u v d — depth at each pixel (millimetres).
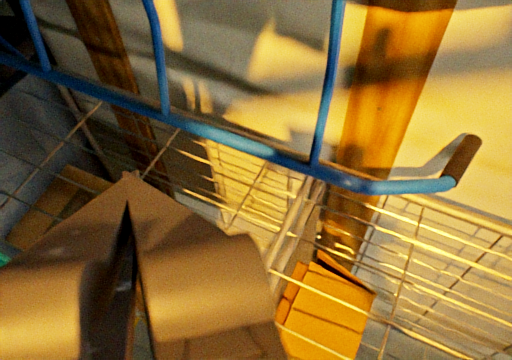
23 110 1024
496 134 727
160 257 67
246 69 882
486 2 575
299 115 915
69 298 61
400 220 1036
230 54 870
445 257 1068
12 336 58
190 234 88
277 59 822
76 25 997
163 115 738
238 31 814
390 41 661
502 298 1091
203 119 893
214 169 1262
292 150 837
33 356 59
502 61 627
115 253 89
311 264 805
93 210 101
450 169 652
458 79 681
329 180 655
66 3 986
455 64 664
